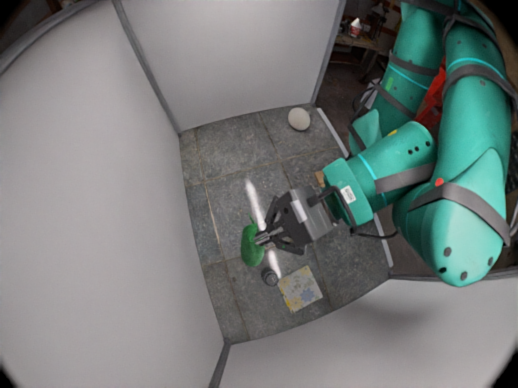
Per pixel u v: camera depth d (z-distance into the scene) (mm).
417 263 1360
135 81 401
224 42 492
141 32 339
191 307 429
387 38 2057
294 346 434
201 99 722
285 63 646
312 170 789
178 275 433
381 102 289
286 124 876
